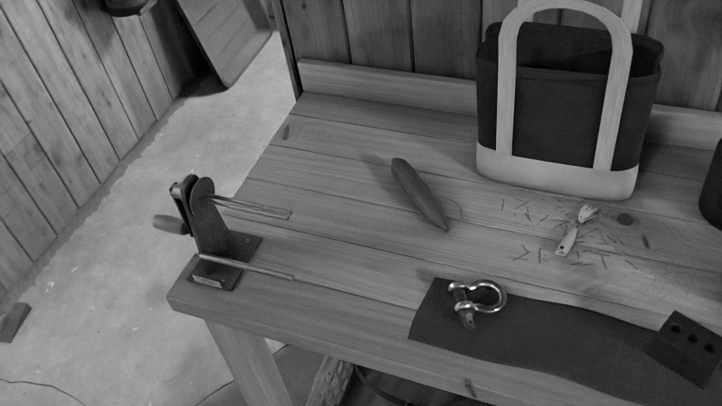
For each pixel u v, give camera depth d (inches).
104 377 78.53
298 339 38.86
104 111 99.12
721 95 42.41
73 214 97.00
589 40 39.83
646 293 37.59
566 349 35.80
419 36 47.67
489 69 38.83
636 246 39.88
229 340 45.69
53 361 80.96
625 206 42.09
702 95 42.79
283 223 44.72
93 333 83.10
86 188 98.46
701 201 40.79
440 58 48.34
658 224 40.80
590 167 40.91
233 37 119.24
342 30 49.83
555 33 40.40
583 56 40.71
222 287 41.39
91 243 93.84
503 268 39.98
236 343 45.61
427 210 42.54
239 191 47.38
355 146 49.13
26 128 86.57
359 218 44.19
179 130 108.98
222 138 106.21
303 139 50.41
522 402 34.36
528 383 34.78
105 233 94.86
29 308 86.58
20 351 82.58
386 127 50.17
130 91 103.60
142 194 99.51
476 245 41.43
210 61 112.14
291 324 39.11
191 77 117.46
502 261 40.34
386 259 41.55
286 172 48.13
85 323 84.32
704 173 43.15
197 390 75.83
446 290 39.36
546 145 40.98
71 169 95.05
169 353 79.70
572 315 37.17
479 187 44.76
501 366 35.62
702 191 40.72
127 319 83.94
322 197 45.95
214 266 42.47
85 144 96.75
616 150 39.38
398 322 38.30
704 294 37.09
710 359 32.31
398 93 50.95
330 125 51.14
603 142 39.08
